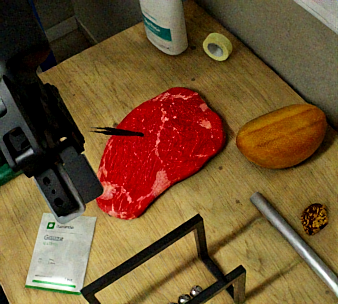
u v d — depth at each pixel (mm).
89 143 888
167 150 837
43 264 752
